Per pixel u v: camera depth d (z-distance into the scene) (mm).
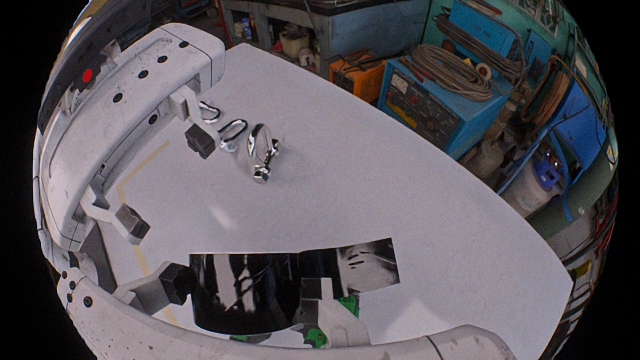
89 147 72
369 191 521
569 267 979
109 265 387
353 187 527
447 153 978
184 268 92
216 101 719
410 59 1019
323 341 316
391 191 520
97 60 68
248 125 619
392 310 377
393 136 616
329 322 77
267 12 1525
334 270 144
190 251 440
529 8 894
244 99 711
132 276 386
